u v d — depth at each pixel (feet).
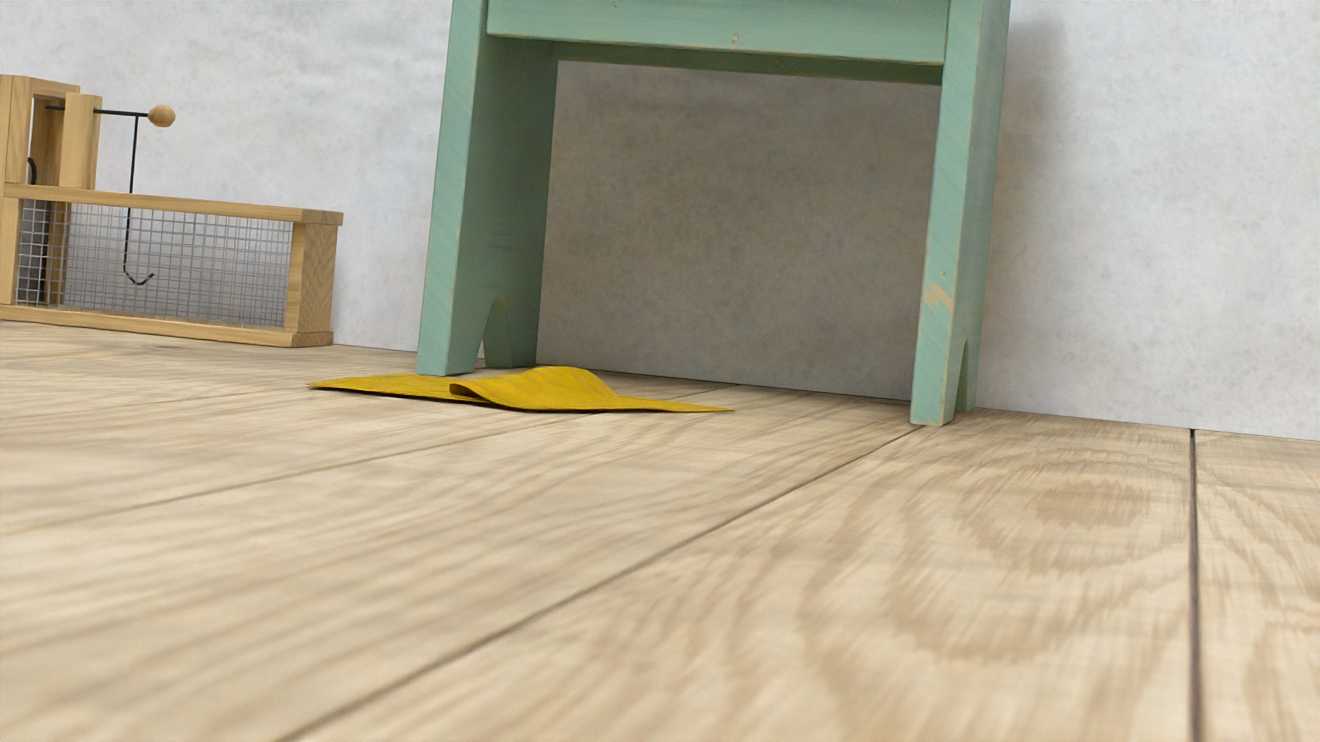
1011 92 5.809
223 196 6.295
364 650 1.812
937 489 3.543
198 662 1.707
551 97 5.880
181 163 6.321
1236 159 5.687
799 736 1.619
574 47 5.816
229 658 1.733
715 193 5.986
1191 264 5.714
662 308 6.023
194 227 6.188
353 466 3.165
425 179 6.165
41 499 2.546
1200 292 5.710
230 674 1.673
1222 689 1.965
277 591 2.060
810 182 5.928
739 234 5.973
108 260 6.245
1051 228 5.790
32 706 1.513
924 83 5.623
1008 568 2.655
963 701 1.805
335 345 6.169
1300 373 5.661
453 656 1.839
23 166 6.009
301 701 1.601
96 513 2.480
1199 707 1.994
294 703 1.593
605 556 2.476
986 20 5.088
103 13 6.373
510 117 5.550
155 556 2.203
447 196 5.262
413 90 6.169
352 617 1.958
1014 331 5.815
